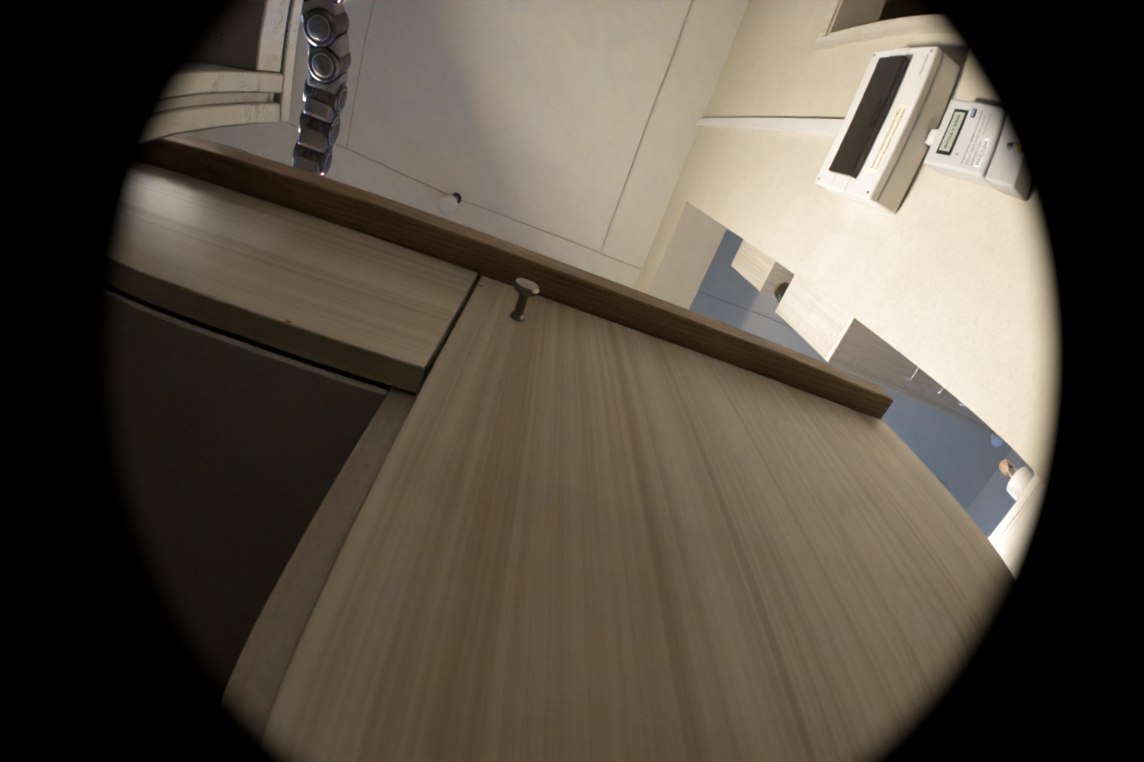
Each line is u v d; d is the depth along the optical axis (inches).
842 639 6.85
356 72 86.93
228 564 11.76
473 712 4.26
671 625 6.08
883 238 35.09
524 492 7.25
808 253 45.28
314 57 24.68
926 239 30.53
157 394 9.03
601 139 95.28
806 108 52.31
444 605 5.16
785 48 61.86
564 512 7.21
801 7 59.31
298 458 9.91
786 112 57.28
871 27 41.07
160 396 9.06
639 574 6.68
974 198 26.68
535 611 5.55
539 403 9.61
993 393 22.78
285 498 10.50
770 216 55.05
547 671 4.93
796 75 56.72
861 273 36.83
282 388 9.04
